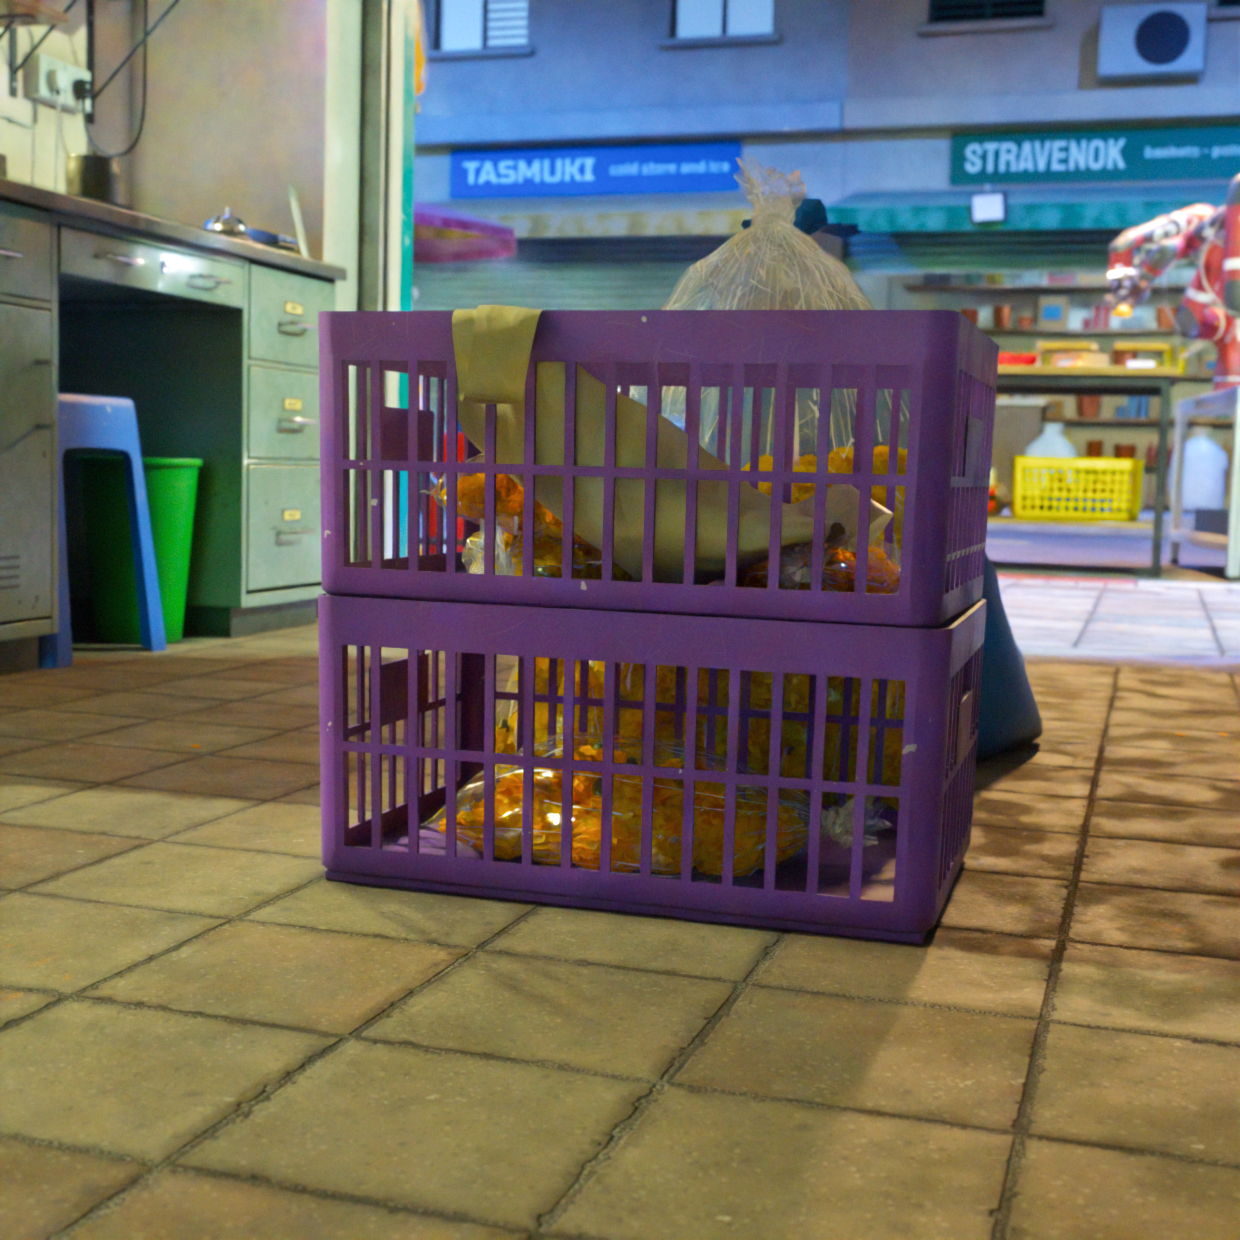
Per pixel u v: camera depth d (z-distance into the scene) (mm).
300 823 1599
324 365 1343
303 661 2881
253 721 2210
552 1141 863
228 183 3673
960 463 1278
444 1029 1029
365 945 1203
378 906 1309
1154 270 6342
